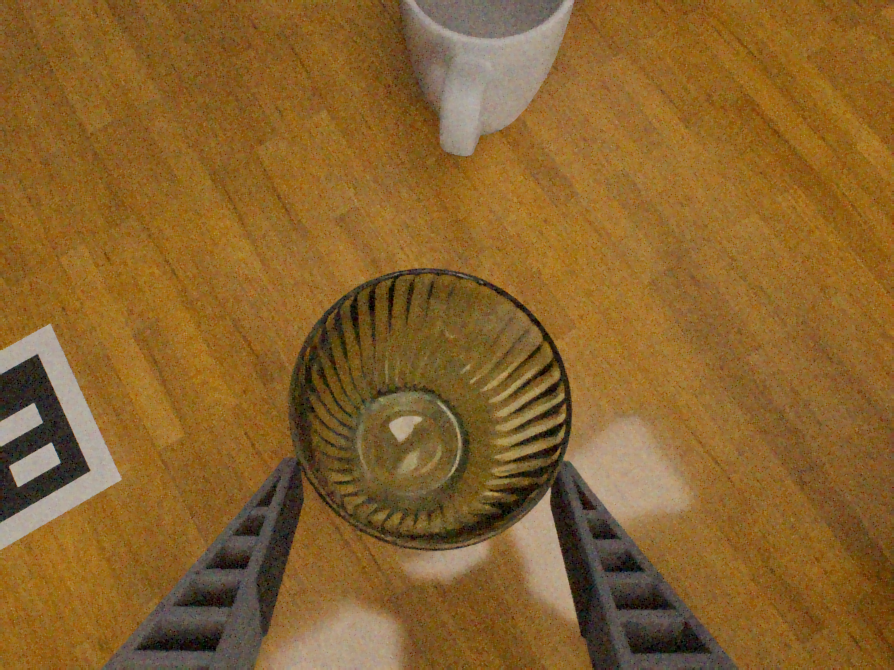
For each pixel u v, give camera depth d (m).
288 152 0.384
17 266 0.366
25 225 0.372
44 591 0.322
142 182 0.379
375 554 0.327
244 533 0.168
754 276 0.365
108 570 0.325
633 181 0.380
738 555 0.327
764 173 0.381
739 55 0.402
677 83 0.396
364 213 0.374
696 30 0.406
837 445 0.341
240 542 0.159
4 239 0.370
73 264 0.366
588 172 0.381
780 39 0.405
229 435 0.342
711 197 0.377
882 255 0.368
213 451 0.340
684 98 0.394
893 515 0.332
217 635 0.138
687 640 0.138
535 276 0.365
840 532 0.330
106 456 0.339
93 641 0.316
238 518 0.167
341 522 0.331
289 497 0.178
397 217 0.374
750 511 0.332
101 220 0.373
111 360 0.352
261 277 0.364
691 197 0.377
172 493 0.334
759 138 0.387
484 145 0.385
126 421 0.344
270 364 0.352
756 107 0.392
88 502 0.333
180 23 0.407
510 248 0.369
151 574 0.324
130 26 0.407
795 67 0.400
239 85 0.396
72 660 0.314
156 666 0.126
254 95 0.394
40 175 0.380
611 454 0.340
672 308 0.360
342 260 0.367
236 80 0.397
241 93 0.394
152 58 0.401
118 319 0.358
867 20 0.409
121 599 0.321
